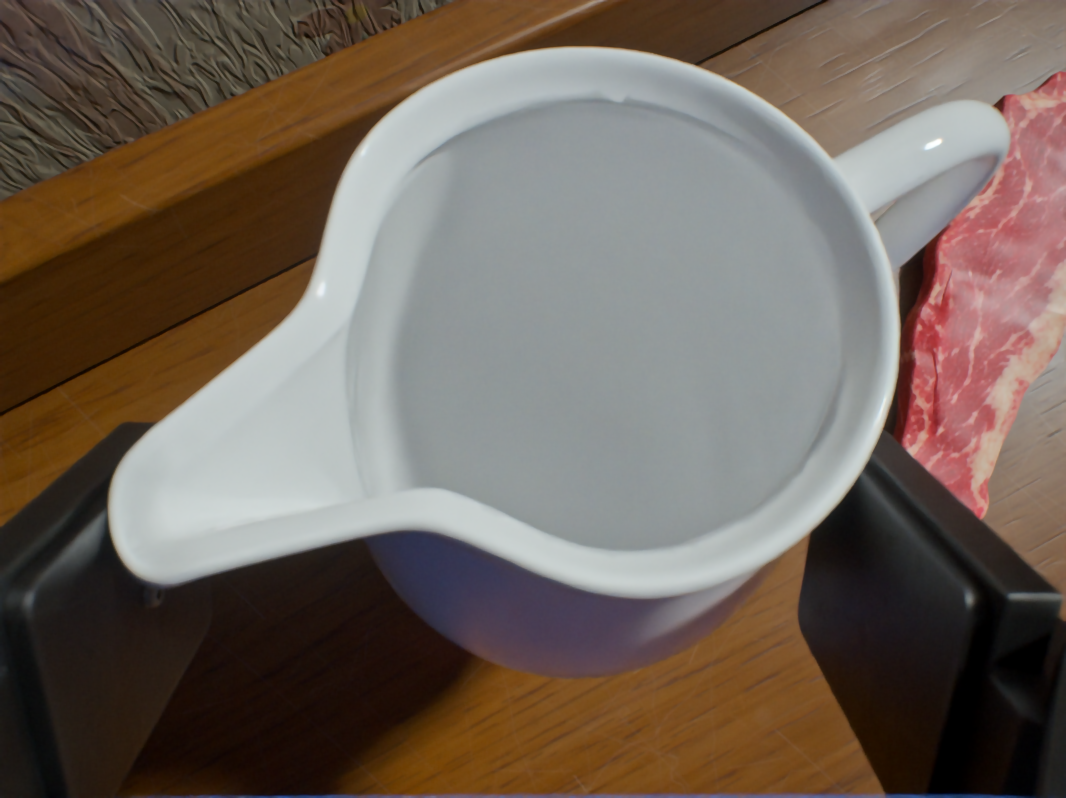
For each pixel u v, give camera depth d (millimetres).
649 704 220
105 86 196
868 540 94
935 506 86
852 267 94
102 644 83
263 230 211
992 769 72
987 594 74
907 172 103
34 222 176
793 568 225
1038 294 225
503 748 219
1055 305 225
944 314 224
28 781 73
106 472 88
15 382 220
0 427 234
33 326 198
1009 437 230
